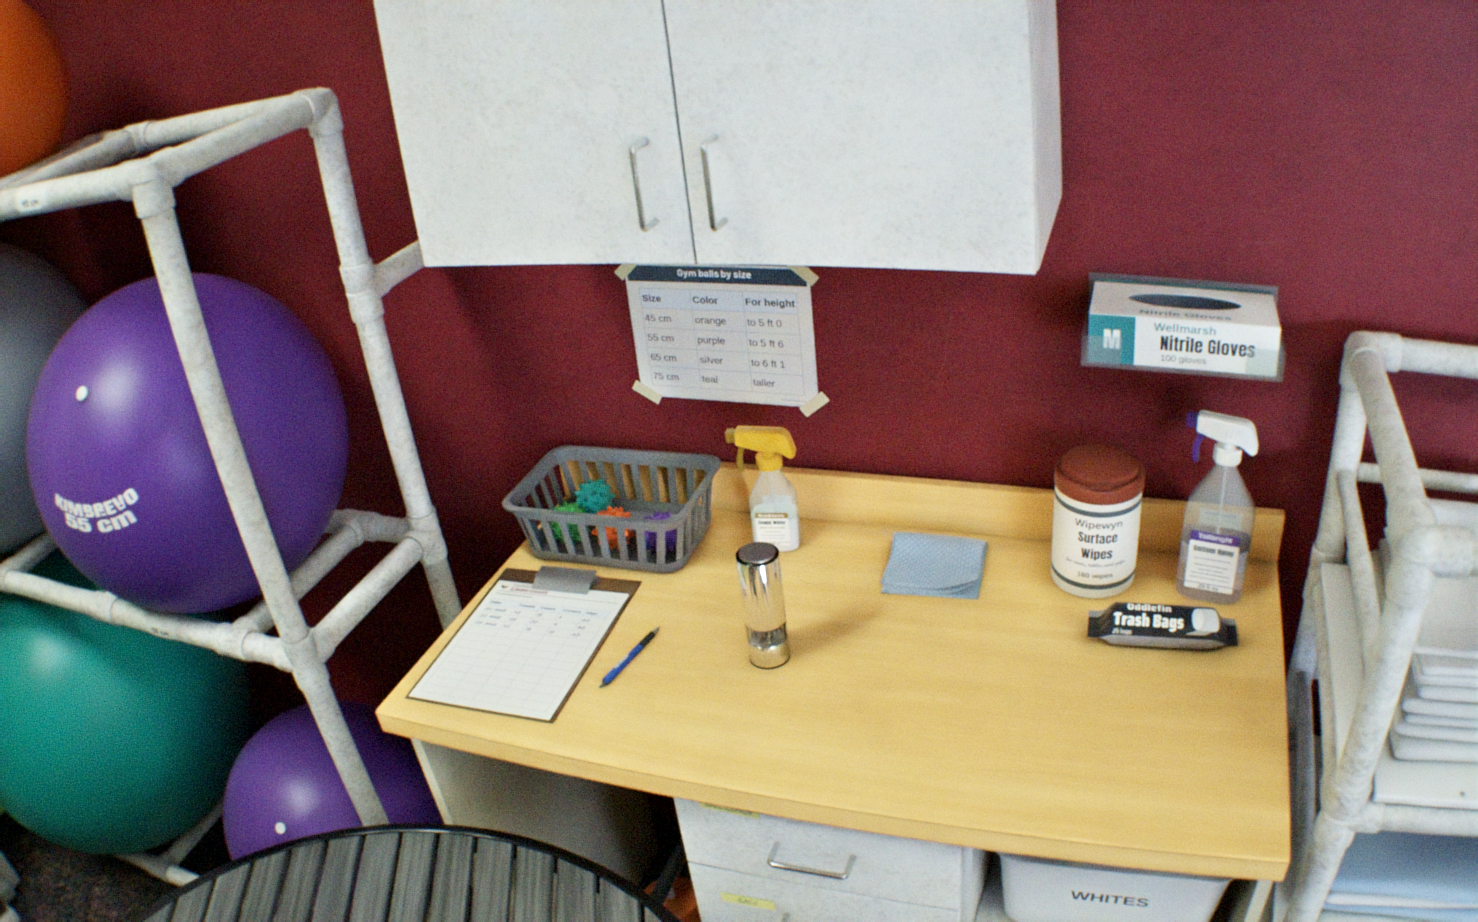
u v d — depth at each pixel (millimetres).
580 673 1459
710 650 1480
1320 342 1339
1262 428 1432
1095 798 1167
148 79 1762
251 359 1472
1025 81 1014
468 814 1629
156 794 2023
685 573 1644
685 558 1652
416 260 1649
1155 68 1241
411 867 1420
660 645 1500
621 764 1304
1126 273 1394
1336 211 1244
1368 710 982
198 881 1398
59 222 2040
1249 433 1312
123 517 1382
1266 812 1104
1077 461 1441
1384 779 1050
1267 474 1463
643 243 1252
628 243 1258
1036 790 1192
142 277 2027
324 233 1807
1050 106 1191
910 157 1096
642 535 1608
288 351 1540
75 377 1375
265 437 1469
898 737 1296
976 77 1028
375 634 2323
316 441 1563
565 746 1340
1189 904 1239
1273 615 1396
